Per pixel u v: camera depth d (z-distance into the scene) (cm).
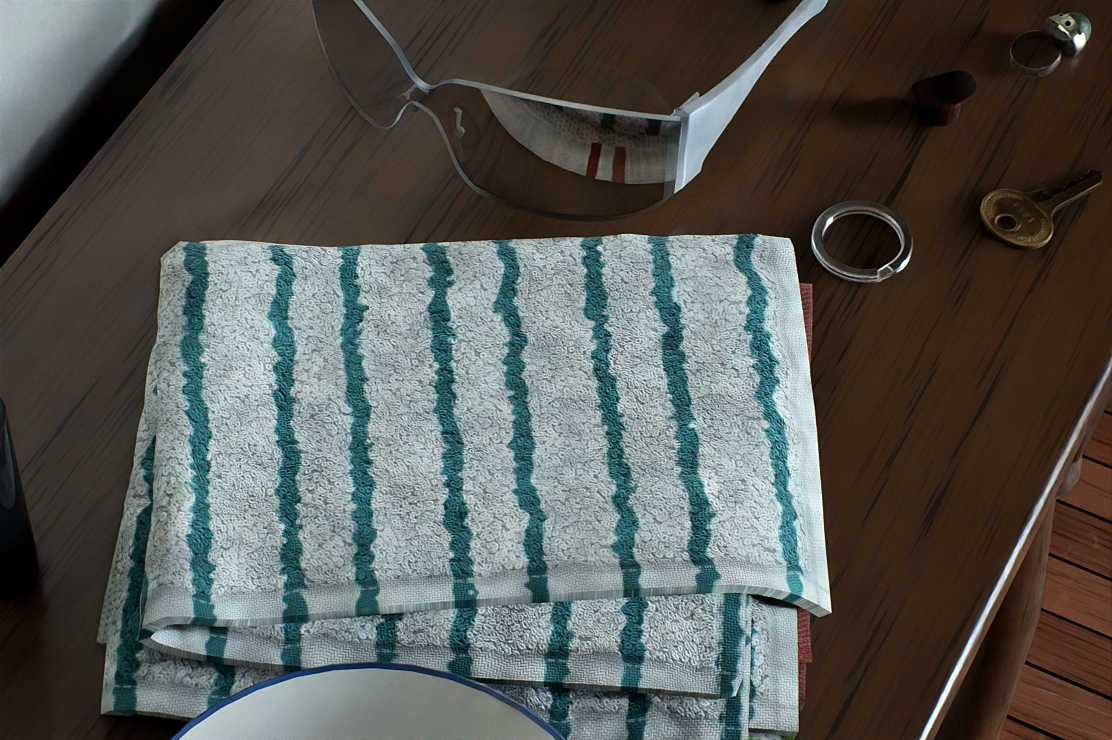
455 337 78.2
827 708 74.1
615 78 87.9
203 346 77.3
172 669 72.9
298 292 78.8
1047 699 167.9
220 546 73.7
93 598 75.7
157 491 74.5
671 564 73.7
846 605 76.0
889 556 77.1
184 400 76.0
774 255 80.5
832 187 85.3
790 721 73.1
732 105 83.0
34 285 82.3
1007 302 82.6
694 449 76.0
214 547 73.6
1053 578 173.2
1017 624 109.1
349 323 78.4
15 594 75.5
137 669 72.9
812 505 76.3
